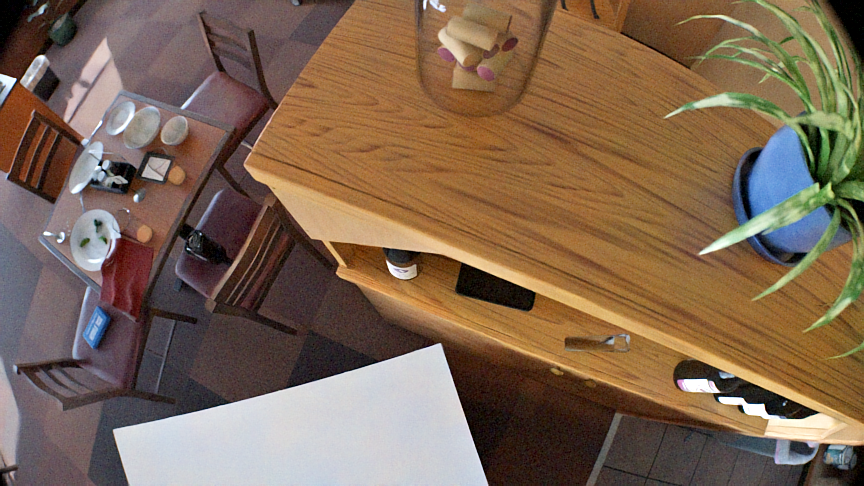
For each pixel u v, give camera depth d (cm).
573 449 179.3
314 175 40.0
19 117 144.8
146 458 82.5
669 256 38.5
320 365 187.9
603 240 38.8
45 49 244.3
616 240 38.8
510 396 185.5
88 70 235.4
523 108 42.1
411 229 38.9
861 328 36.4
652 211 39.6
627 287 37.7
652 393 84.0
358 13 45.4
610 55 44.5
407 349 190.3
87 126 221.4
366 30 44.6
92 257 120.9
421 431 86.6
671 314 37.1
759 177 34.7
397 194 39.6
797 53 101.1
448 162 40.4
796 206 24.2
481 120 41.6
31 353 182.6
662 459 176.8
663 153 41.3
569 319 88.0
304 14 238.8
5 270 195.3
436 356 90.4
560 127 41.6
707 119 42.8
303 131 41.2
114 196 127.5
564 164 40.6
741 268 38.3
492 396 185.5
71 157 201.7
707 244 38.9
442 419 87.2
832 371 35.1
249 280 133.2
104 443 173.0
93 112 224.2
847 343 35.9
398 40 44.2
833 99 26.0
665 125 42.2
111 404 178.9
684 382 79.3
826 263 38.6
